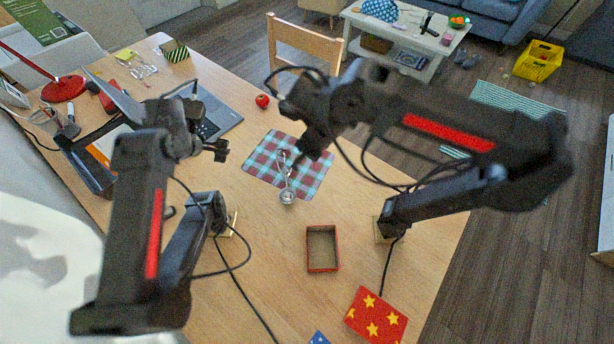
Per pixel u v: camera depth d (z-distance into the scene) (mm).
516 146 246
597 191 1548
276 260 603
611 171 1511
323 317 536
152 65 1050
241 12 2852
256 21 2736
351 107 300
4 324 270
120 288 266
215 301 551
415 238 637
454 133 270
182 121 411
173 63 1055
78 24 1986
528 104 1989
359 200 697
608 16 2008
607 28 2056
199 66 1050
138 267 276
